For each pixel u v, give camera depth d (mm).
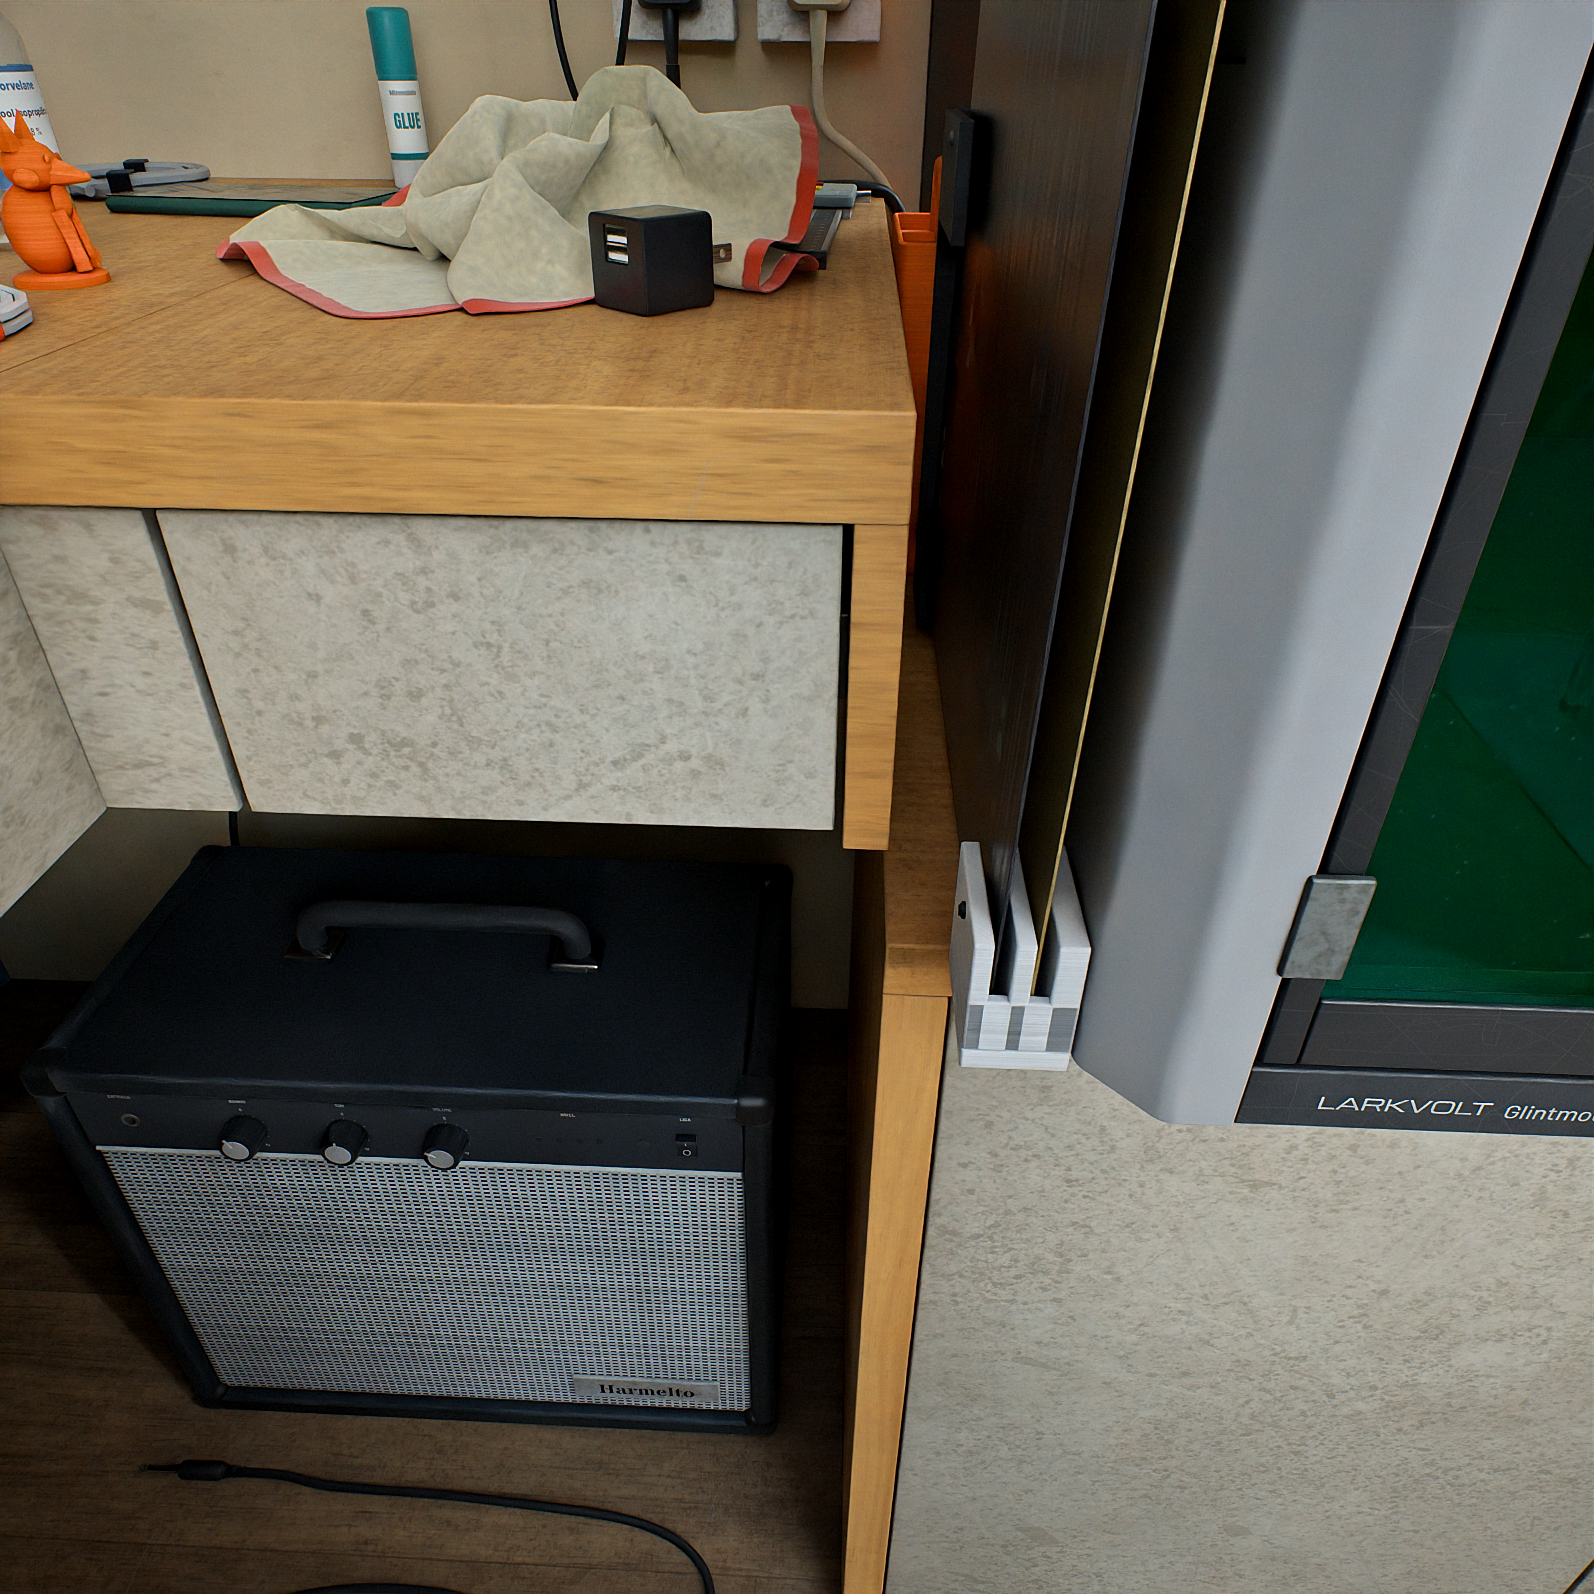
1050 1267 519
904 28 721
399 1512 793
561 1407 826
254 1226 723
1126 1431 597
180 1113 659
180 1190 705
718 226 454
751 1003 689
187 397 311
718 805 387
